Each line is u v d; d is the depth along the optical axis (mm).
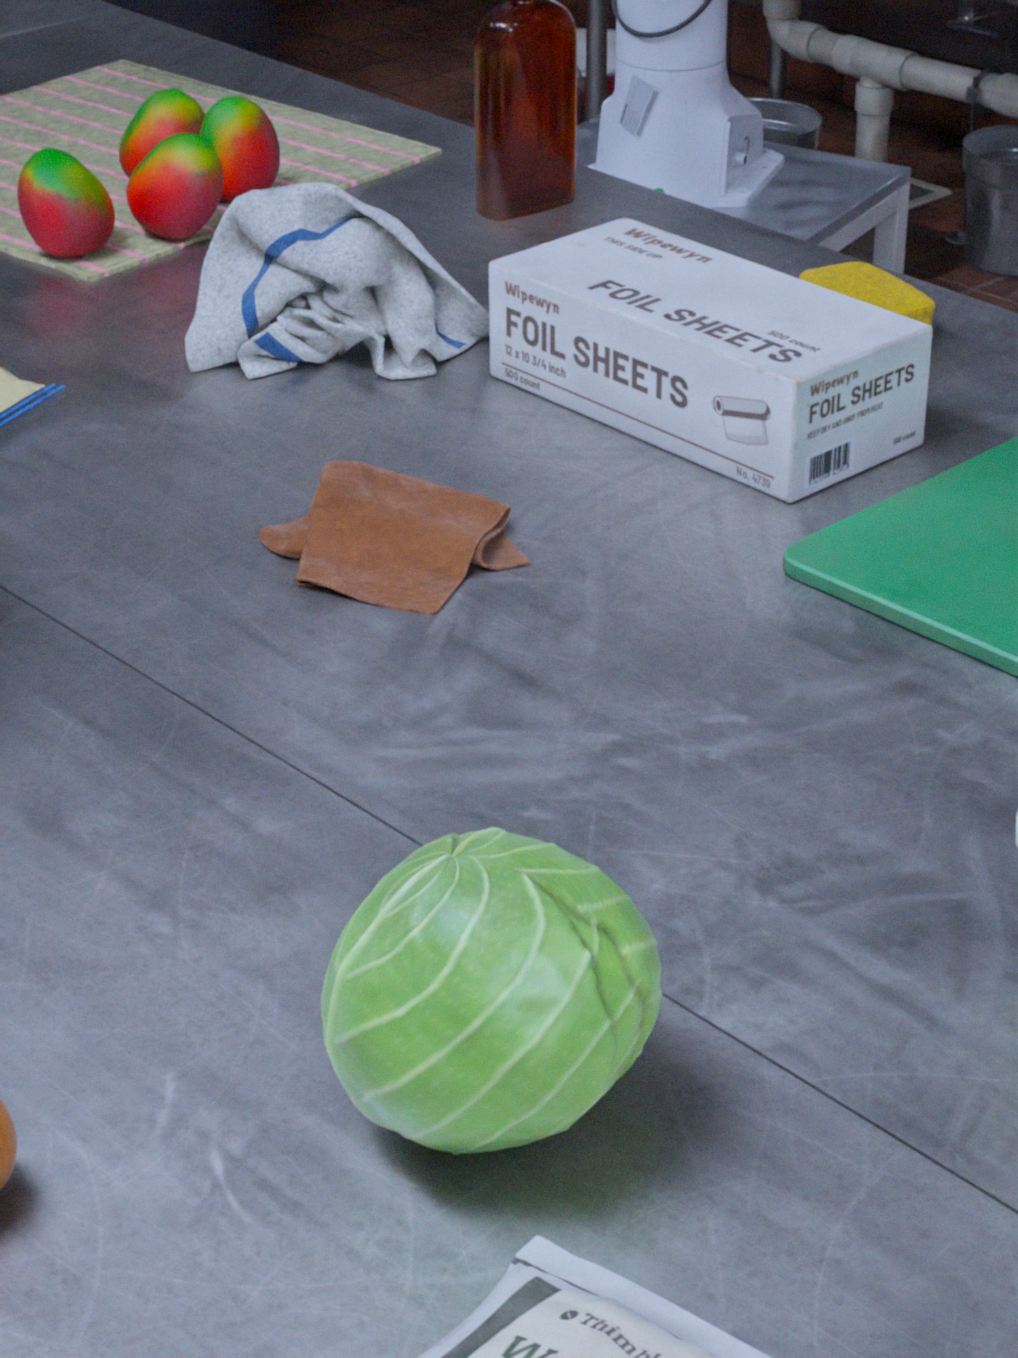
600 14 4951
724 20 2609
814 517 1739
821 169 2767
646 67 2604
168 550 1702
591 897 1138
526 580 1663
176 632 1606
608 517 1741
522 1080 1105
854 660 1571
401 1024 1109
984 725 1504
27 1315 1092
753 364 1736
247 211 1950
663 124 2625
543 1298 1043
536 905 1117
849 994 1282
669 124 2624
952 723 1506
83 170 2127
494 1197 1154
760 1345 1075
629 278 1871
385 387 1930
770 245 2183
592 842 1400
